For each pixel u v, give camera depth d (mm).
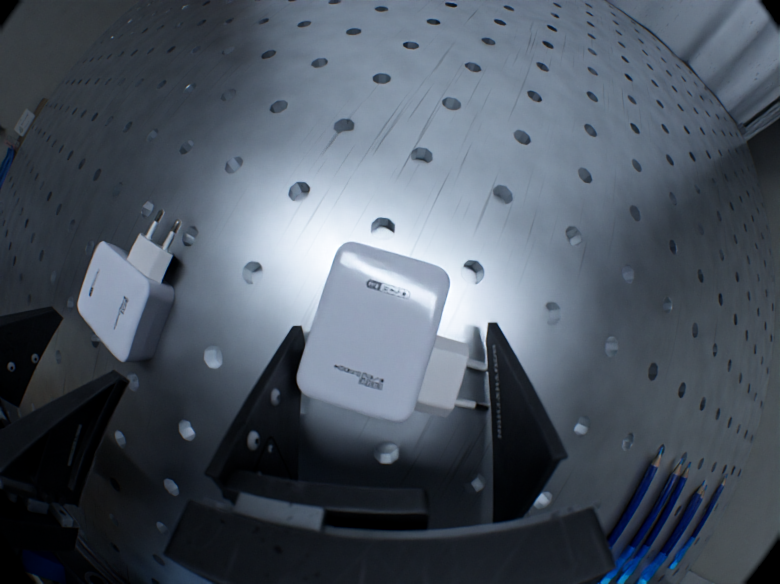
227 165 153
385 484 123
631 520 114
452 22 183
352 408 108
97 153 154
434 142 156
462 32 180
